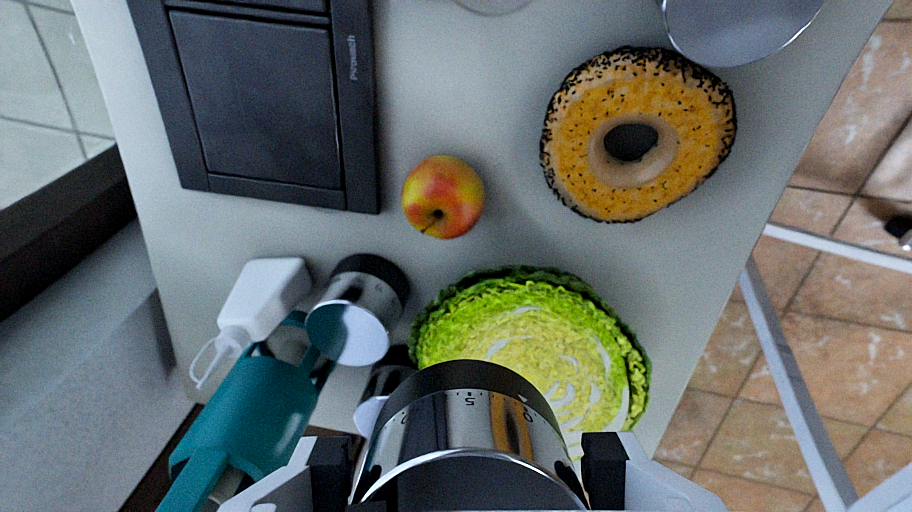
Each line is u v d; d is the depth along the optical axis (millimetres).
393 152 449
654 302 487
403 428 173
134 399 635
